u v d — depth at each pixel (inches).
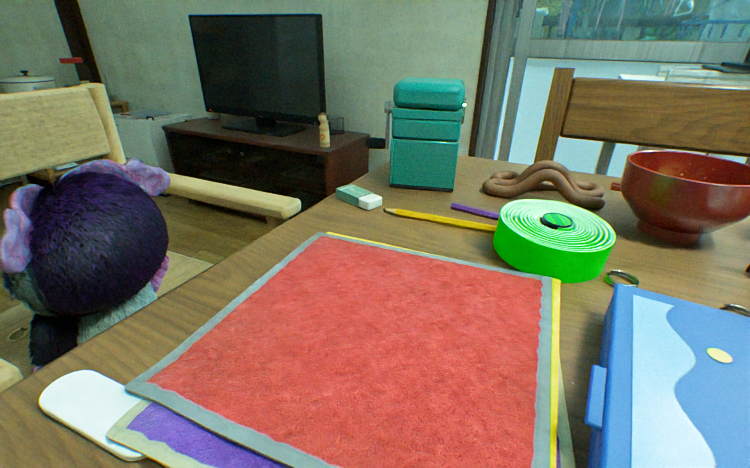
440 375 8.46
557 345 9.42
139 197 17.57
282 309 10.41
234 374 8.42
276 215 19.84
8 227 12.96
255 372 8.48
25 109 19.78
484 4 57.97
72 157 22.19
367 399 7.88
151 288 20.21
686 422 6.49
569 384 8.58
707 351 7.96
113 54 98.90
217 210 84.00
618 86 22.08
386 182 20.09
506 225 12.65
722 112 20.49
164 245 18.77
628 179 14.59
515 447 7.00
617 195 18.84
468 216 16.45
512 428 7.33
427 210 16.96
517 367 8.68
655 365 7.61
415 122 17.68
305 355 8.94
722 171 15.05
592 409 6.83
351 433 7.21
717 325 8.72
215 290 11.55
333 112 77.29
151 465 6.89
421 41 64.20
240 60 71.35
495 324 9.97
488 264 13.03
